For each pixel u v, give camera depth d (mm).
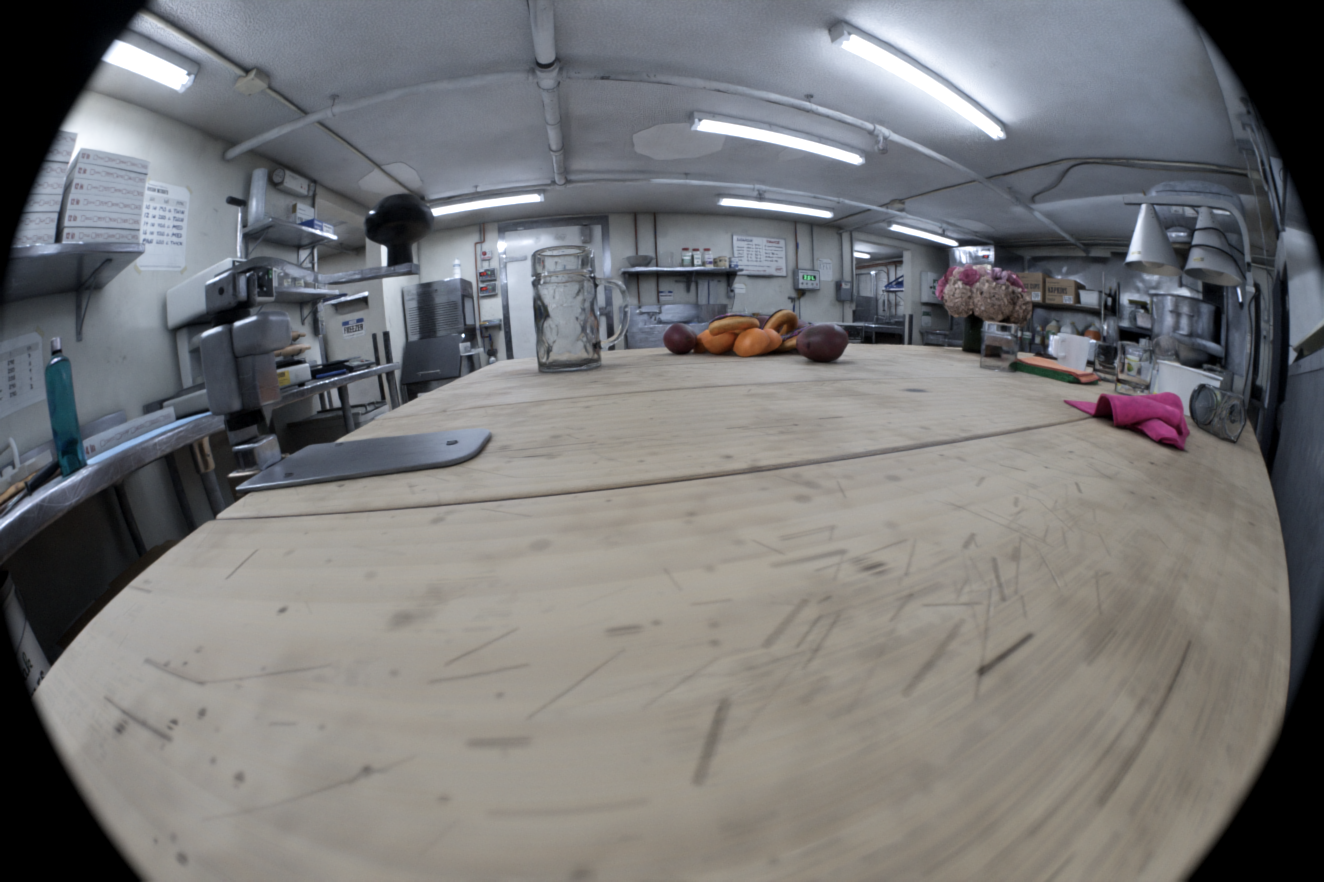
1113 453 165
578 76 1132
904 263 4472
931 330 4442
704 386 419
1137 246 509
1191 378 245
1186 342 494
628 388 426
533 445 237
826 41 936
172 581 74
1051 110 817
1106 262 2190
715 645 83
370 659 72
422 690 66
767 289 4108
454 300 3079
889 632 79
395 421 336
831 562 110
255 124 720
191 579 80
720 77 1290
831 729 58
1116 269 2092
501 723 61
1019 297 868
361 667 69
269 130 772
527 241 3443
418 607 93
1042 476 149
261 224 1003
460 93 1178
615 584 106
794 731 59
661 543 127
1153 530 82
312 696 56
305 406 1666
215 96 408
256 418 192
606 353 967
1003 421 251
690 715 65
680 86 1375
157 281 563
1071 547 92
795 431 243
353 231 2568
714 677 74
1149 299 1784
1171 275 468
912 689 62
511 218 3330
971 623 75
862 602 91
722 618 91
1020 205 1920
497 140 1724
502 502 160
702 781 51
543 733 60
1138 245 504
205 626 62
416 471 199
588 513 149
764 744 57
